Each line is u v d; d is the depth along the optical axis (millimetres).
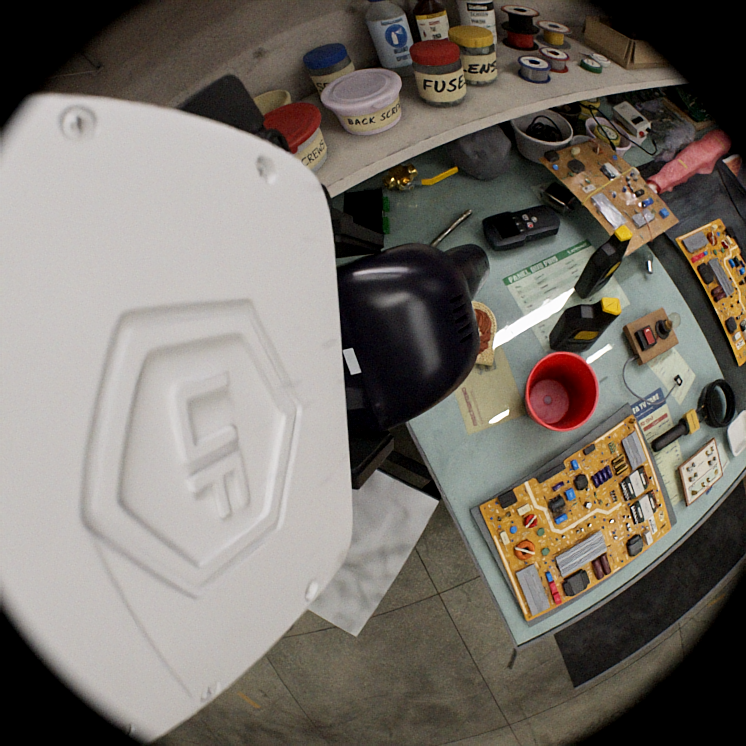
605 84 328
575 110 557
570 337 435
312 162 387
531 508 470
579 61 352
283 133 349
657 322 450
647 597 877
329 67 427
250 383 51
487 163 558
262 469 54
